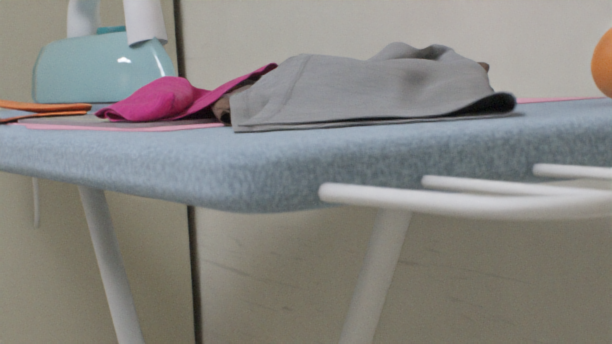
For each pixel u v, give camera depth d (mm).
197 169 543
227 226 1559
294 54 1359
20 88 1526
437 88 734
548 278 1004
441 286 1142
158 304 1620
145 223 1607
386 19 1186
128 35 1192
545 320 1012
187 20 1614
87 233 1572
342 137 540
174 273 1628
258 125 667
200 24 1578
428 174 550
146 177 600
